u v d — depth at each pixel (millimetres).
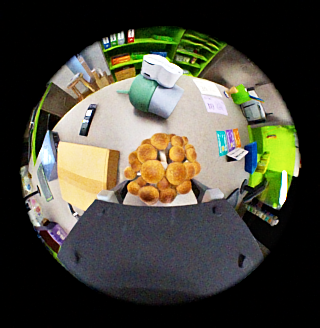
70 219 141
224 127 186
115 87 114
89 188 98
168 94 82
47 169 66
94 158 95
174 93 81
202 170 193
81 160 90
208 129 177
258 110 111
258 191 159
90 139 131
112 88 113
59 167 76
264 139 163
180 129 164
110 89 113
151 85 70
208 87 150
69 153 81
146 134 154
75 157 86
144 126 150
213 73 588
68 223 139
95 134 131
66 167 82
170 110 102
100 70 309
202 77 786
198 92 152
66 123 98
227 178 224
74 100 363
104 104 120
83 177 94
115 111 131
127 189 91
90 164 95
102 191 60
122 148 150
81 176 93
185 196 198
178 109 155
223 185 225
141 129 150
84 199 100
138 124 147
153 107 103
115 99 124
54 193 112
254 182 294
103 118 128
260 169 219
